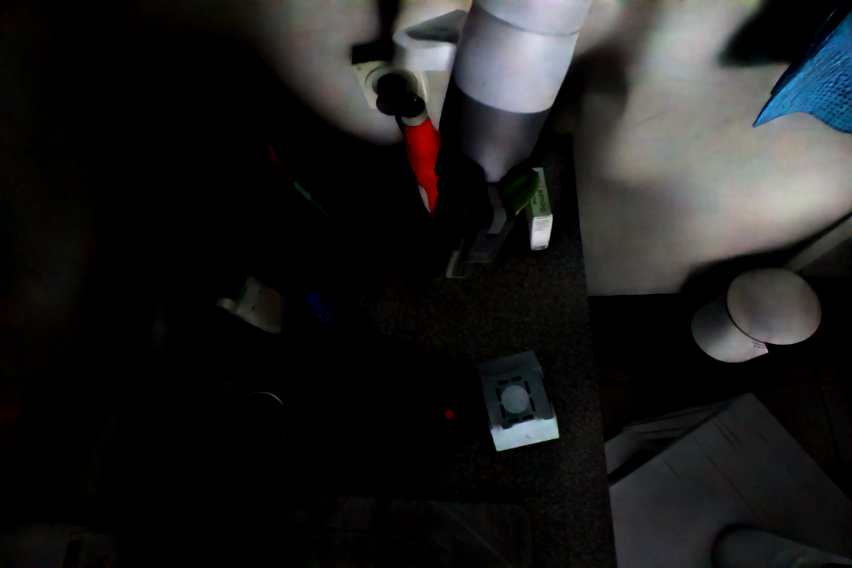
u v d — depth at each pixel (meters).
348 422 0.622
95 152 0.580
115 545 0.463
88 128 0.572
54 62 0.532
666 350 1.415
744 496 0.625
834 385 1.301
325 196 0.695
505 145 0.322
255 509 0.602
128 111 0.634
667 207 0.954
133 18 0.558
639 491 0.650
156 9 0.545
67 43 0.549
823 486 0.613
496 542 0.538
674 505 0.636
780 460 0.632
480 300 0.648
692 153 0.780
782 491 0.619
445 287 0.664
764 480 0.627
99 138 0.587
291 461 0.618
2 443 0.460
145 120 0.664
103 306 0.581
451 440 0.589
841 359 1.311
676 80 0.629
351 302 0.683
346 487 0.593
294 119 0.724
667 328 1.436
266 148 0.541
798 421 1.286
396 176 0.747
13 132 0.483
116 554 0.464
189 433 0.659
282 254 0.619
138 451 0.616
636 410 1.372
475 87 0.301
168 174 0.705
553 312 0.623
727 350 1.265
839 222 0.984
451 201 0.446
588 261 1.236
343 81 0.646
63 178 0.536
